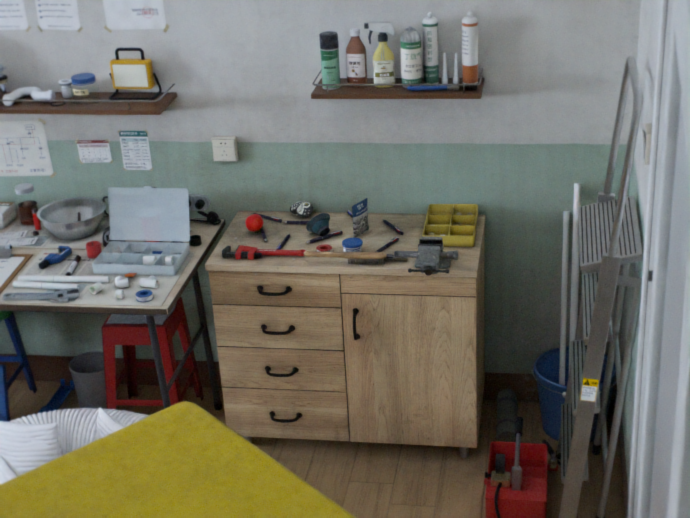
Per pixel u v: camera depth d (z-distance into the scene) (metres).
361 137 4.020
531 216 4.049
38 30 4.039
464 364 3.846
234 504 1.771
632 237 3.303
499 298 4.208
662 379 1.944
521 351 4.290
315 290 3.813
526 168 3.974
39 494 1.814
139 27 3.974
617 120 3.473
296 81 3.969
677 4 1.714
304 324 3.877
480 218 4.041
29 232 4.177
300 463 4.095
